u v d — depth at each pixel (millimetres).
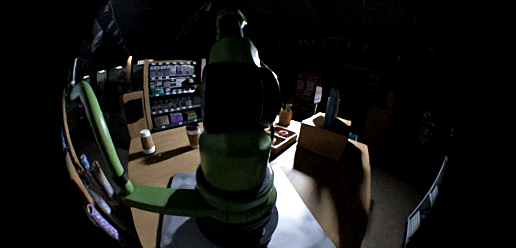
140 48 4066
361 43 3526
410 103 2470
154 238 121
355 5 1499
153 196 118
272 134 178
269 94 115
